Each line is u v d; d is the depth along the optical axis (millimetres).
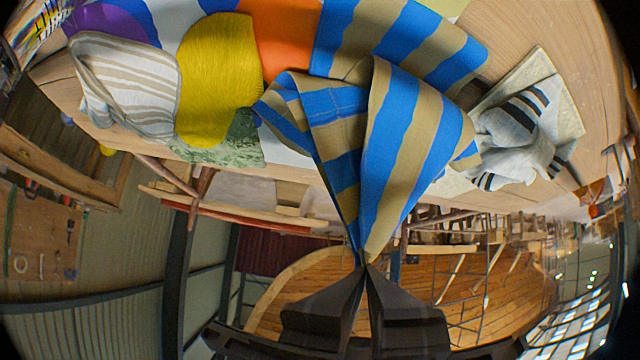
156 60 124
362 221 129
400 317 62
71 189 719
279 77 135
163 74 142
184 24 97
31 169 341
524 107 91
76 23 52
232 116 200
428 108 111
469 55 83
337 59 121
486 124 135
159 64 129
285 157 297
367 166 120
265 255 9503
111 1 56
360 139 134
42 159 431
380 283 97
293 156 289
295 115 123
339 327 70
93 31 71
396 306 69
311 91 118
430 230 1927
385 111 109
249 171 381
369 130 113
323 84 123
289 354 65
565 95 65
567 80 54
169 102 176
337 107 124
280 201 1162
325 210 3826
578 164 128
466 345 2414
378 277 107
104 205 1067
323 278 4499
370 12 80
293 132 176
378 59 103
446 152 118
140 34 95
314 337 73
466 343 2439
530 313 2432
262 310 4250
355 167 137
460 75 103
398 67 109
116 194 1254
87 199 868
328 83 125
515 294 3073
